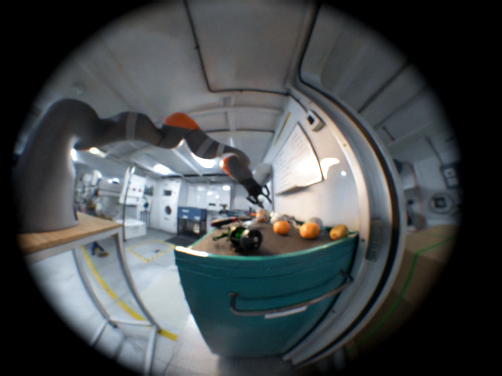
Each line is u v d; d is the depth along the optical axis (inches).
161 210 88.57
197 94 14.67
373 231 2.12
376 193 2.89
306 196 15.38
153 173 77.57
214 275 3.99
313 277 3.31
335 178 8.43
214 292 3.47
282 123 22.23
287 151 22.11
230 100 17.59
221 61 5.92
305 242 6.61
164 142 11.96
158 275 20.35
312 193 13.60
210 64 6.40
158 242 53.16
